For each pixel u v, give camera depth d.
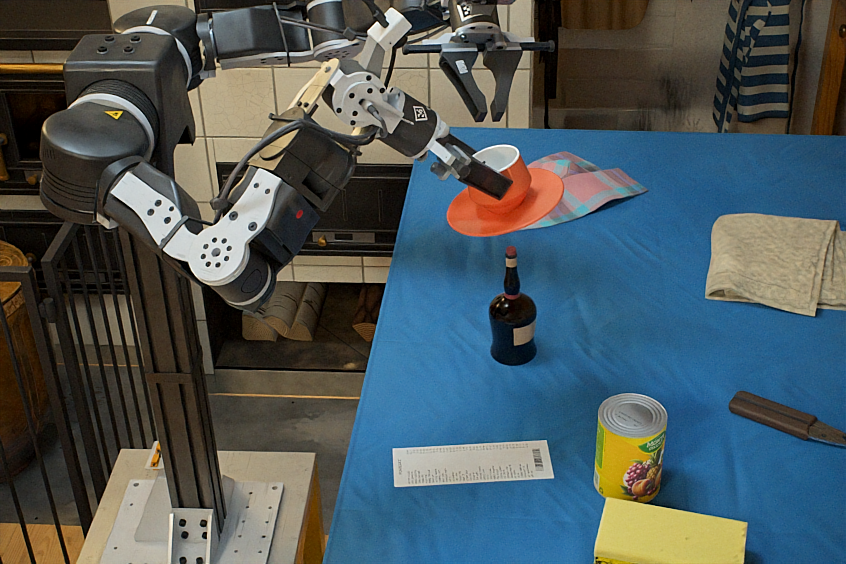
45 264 1.962
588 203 1.925
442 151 1.254
